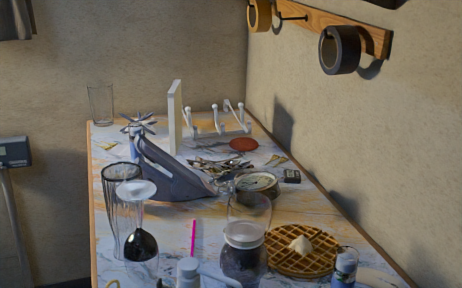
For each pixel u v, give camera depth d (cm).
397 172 93.9
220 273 91.9
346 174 113.9
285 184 126.7
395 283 87.5
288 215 112.3
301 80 133.3
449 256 81.8
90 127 160.4
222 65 176.7
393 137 93.9
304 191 123.4
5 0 138.0
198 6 164.3
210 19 167.6
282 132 151.5
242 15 170.6
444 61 78.1
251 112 180.3
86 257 195.5
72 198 181.7
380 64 95.6
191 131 154.8
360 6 100.5
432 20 79.8
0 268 185.5
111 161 136.5
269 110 161.0
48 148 170.1
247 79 180.8
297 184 126.9
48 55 156.2
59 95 163.0
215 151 145.2
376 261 96.9
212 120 170.2
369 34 95.3
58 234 186.8
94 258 95.5
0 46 150.6
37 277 192.5
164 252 97.5
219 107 184.0
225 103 179.0
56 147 170.9
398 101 91.2
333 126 117.7
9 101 158.8
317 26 116.7
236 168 129.5
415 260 91.2
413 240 91.2
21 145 159.7
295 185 126.3
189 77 174.8
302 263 93.7
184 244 100.3
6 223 177.9
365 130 103.7
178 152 143.7
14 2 138.0
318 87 123.5
